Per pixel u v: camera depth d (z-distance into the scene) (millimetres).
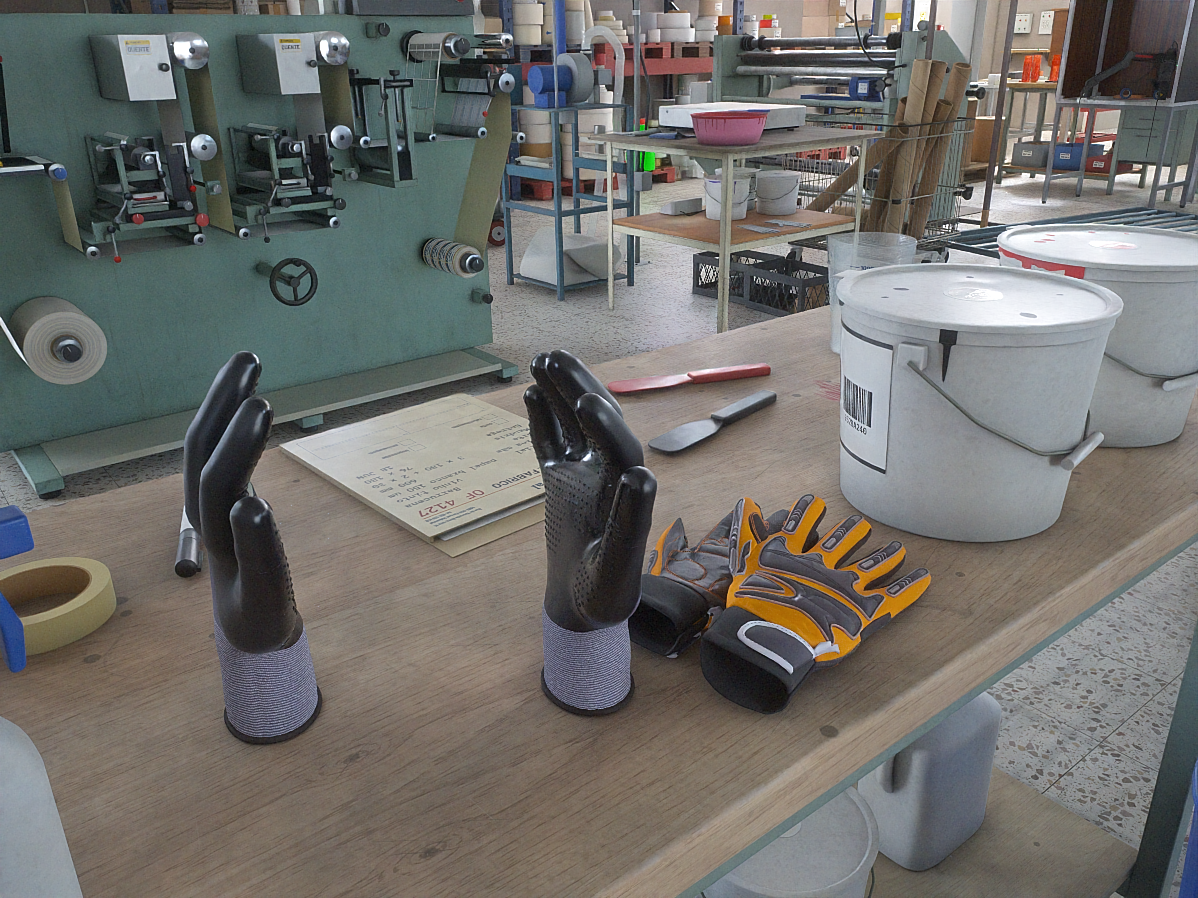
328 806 559
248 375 543
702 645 640
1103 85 7597
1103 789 1811
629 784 572
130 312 3355
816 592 685
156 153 2934
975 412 784
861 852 1146
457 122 3796
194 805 562
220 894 503
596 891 500
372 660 691
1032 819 1451
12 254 3088
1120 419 1007
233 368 541
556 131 4968
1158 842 1326
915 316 778
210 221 3375
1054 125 7845
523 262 5519
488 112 3828
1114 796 1794
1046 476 819
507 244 5576
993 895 1324
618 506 522
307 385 3816
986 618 728
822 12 11278
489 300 4139
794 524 770
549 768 585
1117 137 8251
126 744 612
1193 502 903
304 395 3707
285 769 588
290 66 3118
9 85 2955
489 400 1192
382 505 907
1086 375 792
